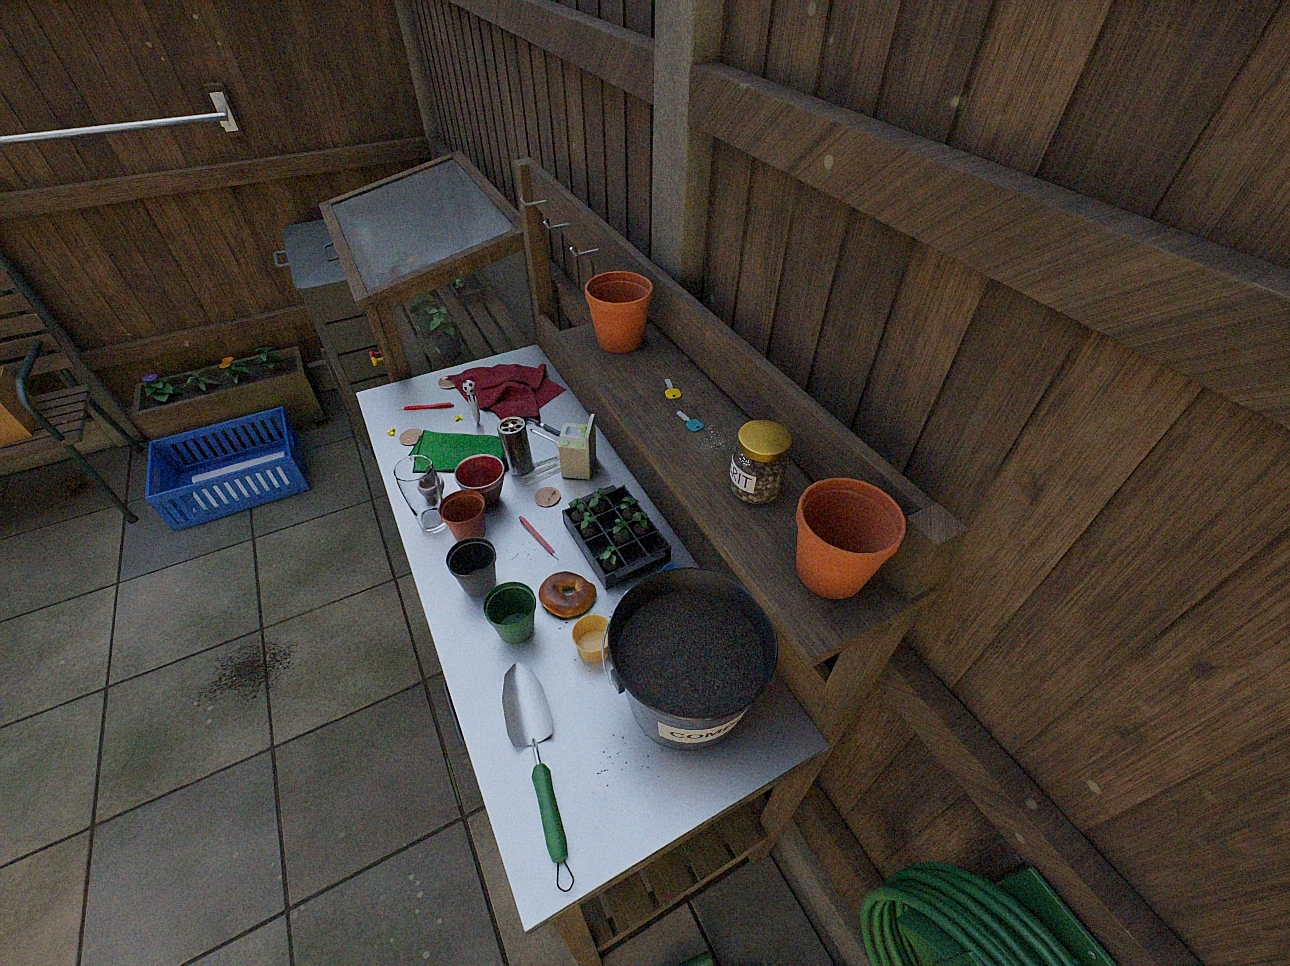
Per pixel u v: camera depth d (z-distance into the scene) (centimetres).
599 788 89.6
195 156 220.3
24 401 194.9
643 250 118.5
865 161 59.4
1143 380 48.2
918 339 66.6
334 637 202.1
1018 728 72.5
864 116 62.2
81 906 149.2
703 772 91.3
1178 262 40.0
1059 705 65.9
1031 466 59.7
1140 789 60.5
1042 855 69.8
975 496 66.6
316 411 272.0
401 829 161.7
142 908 149.0
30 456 254.6
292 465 238.6
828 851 125.0
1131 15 41.6
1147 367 47.7
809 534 60.2
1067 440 55.5
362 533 234.0
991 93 51.4
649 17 90.8
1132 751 60.1
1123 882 65.7
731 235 91.0
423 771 172.2
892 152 56.4
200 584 216.7
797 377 88.1
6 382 207.3
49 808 164.6
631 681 87.0
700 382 94.6
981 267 52.4
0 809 164.3
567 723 96.4
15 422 204.1
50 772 171.2
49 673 192.2
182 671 193.1
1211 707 51.9
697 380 95.0
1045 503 59.5
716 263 97.5
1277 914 53.0
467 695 99.6
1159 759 57.7
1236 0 36.7
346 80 226.8
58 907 148.9
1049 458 57.7
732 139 76.3
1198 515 48.0
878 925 94.3
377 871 154.9
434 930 146.4
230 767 173.0
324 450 267.4
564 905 79.4
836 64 64.3
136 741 177.5
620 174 116.4
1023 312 55.1
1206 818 55.8
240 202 235.5
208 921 147.2
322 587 216.2
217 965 141.3
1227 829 54.3
